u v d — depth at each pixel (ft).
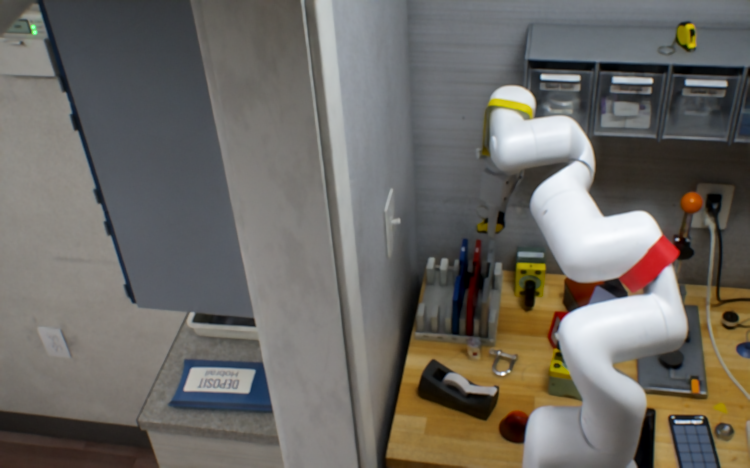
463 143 6.410
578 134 4.708
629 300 4.157
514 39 5.841
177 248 4.943
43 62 6.488
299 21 3.506
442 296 6.830
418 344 6.510
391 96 5.501
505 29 5.810
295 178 3.994
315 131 3.816
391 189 5.654
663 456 5.657
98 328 8.431
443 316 6.670
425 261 7.168
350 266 4.406
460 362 6.354
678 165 6.199
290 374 4.832
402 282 6.454
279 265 4.344
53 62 6.509
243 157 3.974
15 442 9.660
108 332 8.441
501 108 4.886
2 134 7.157
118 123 4.477
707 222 6.291
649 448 5.672
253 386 6.050
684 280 6.809
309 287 4.399
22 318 8.546
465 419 5.974
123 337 8.446
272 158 3.948
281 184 4.029
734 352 6.262
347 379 4.778
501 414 5.986
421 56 6.042
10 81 6.812
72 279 8.073
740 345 6.284
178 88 4.279
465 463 5.713
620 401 4.055
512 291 6.860
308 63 3.616
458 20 5.831
